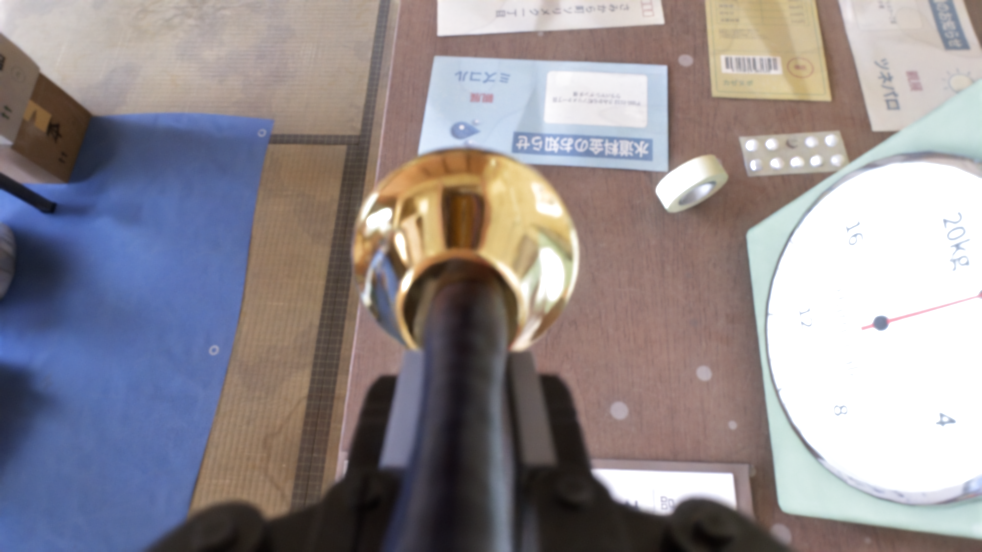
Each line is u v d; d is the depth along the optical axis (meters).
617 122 0.514
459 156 0.143
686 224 0.477
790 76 0.521
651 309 0.453
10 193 1.259
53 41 1.550
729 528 0.071
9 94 1.205
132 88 1.476
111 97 1.470
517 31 0.559
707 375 0.432
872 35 0.533
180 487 1.113
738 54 0.534
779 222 0.418
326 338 1.207
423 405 0.082
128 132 1.425
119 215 1.339
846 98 0.512
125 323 1.243
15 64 1.220
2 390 1.205
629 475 0.406
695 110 0.516
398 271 0.125
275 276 1.265
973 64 0.515
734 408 0.423
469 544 0.052
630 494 0.402
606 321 0.452
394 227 0.140
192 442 1.144
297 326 1.221
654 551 0.075
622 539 0.071
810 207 0.375
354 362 0.452
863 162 0.344
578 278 0.466
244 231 1.305
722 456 0.411
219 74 1.476
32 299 1.277
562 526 0.072
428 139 0.520
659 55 0.540
